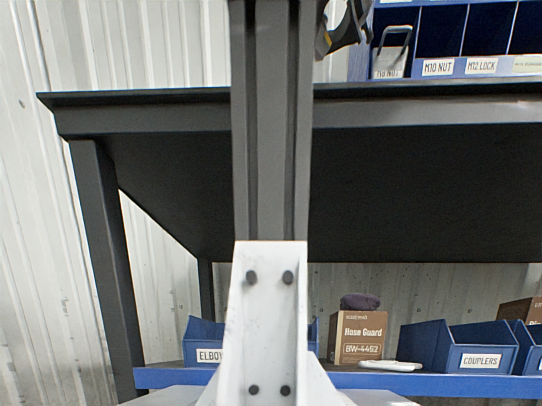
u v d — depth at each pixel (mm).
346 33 426
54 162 842
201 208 578
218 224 654
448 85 325
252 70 161
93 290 998
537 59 530
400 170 442
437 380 460
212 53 811
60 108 363
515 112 338
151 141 388
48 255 820
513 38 570
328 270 985
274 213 176
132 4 786
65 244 887
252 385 201
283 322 191
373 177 461
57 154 851
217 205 564
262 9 145
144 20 787
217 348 497
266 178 170
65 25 809
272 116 160
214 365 507
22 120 726
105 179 405
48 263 825
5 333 713
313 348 488
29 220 768
